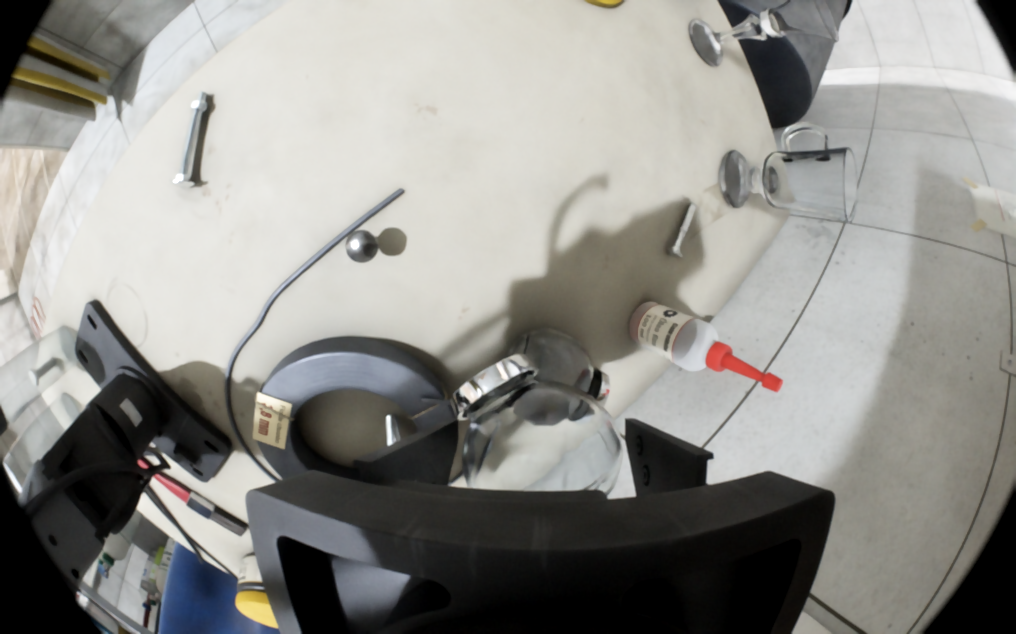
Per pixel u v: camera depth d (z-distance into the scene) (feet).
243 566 0.603
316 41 0.516
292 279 0.617
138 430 0.367
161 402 0.485
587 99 0.784
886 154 1.041
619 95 0.815
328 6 0.497
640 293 0.996
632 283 0.973
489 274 0.798
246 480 0.652
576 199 0.838
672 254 0.973
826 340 0.781
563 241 0.852
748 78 1.018
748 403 0.837
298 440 0.667
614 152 0.849
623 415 1.106
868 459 0.423
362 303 0.700
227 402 0.596
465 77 0.663
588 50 0.750
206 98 0.434
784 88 1.582
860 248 0.889
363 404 0.750
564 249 0.858
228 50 0.431
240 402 0.621
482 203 0.751
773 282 1.127
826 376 0.699
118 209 0.389
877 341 0.619
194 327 0.544
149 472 0.333
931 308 0.481
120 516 0.169
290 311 0.639
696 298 1.116
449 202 0.723
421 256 0.728
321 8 0.492
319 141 0.585
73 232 1.375
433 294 0.758
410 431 0.814
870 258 0.821
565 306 0.900
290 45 0.494
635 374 1.077
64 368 0.302
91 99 0.818
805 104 1.543
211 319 0.562
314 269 0.643
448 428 0.398
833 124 1.646
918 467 0.269
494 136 0.723
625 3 0.749
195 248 0.517
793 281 1.055
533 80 0.721
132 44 1.109
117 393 0.351
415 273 0.731
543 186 0.797
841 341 0.732
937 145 0.685
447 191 0.716
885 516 0.269
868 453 0.434
